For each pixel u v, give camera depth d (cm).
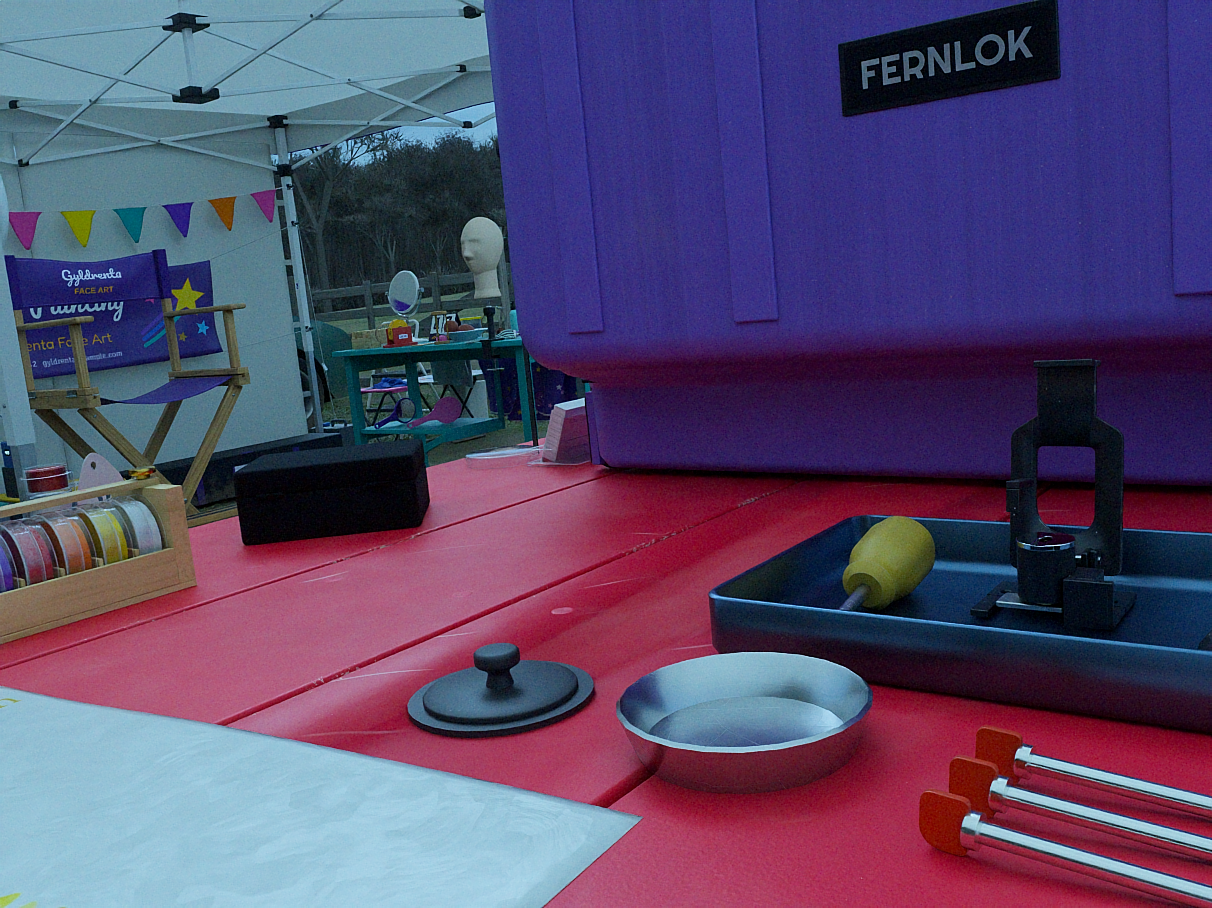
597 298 76.4
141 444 553.6
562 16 73.8
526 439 401.7
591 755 35.8
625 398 85.6
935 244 61.5
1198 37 51.4
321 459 76.5
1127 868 24.9
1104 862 25.2
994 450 68.6
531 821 31.6
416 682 44.3
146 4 481.3
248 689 45.4
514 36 77.0
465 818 32.1
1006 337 60.3
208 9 506.6
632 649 45.9
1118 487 44.2
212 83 396.4
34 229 500.0
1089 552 44.5
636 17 70.6
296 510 74.6
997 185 58.8
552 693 40.0
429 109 501.2
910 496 70.3
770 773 31.7
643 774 34.4
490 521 75.2
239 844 31.7
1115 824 27.0
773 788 32.0
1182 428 61.7
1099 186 55.7
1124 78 54.0
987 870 26.7
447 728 38.6
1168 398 61.8
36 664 51.6
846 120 63.3
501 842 30.5
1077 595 41.9
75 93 515.8
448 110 535.9
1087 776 29.4
